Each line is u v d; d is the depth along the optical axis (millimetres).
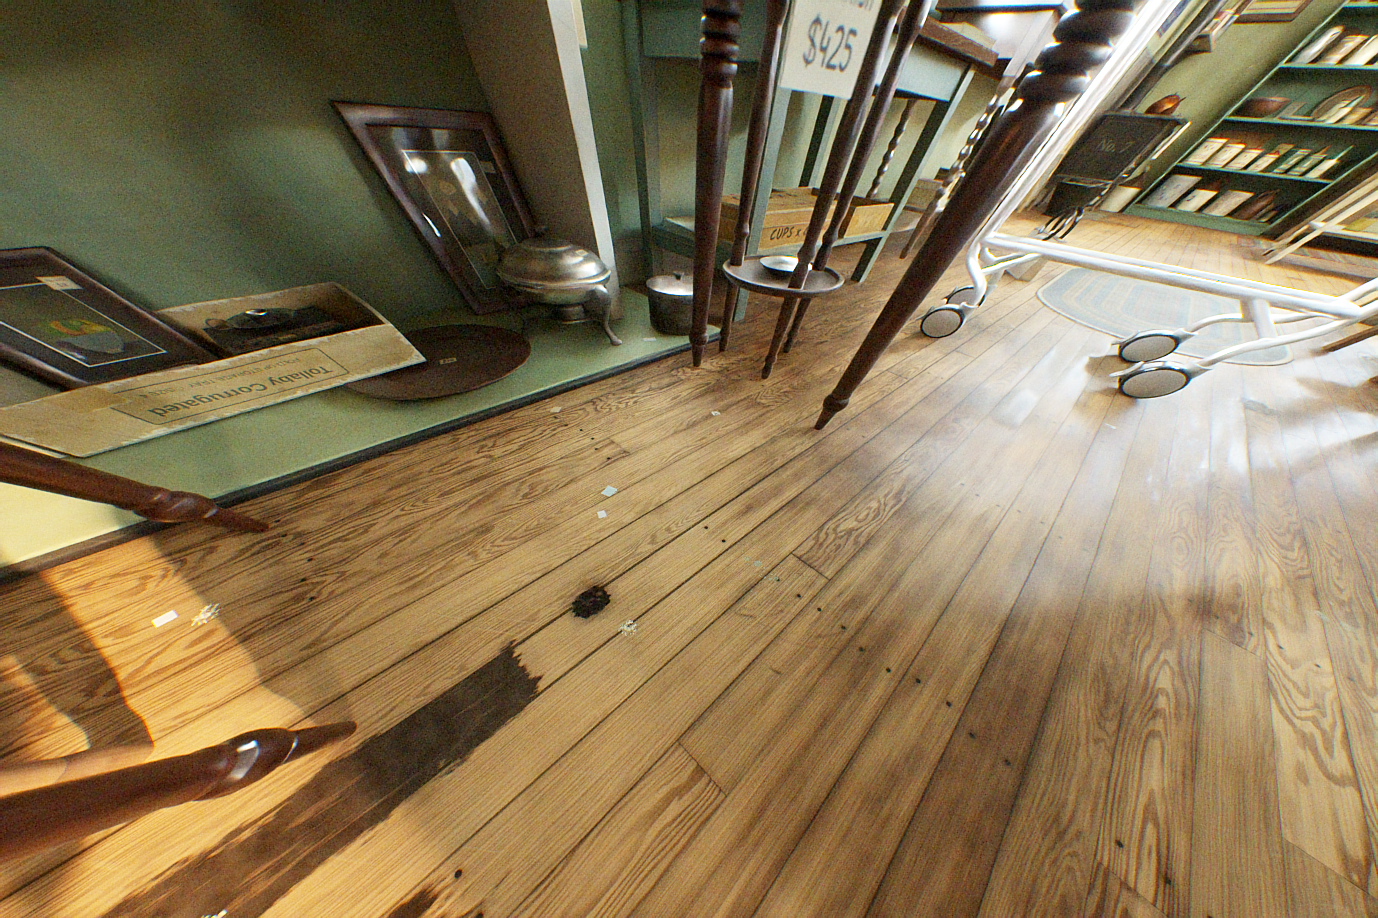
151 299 551
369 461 512
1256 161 2937
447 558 418
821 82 140
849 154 403
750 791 296
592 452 562
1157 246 2331
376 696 320
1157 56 2565
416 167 613
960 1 1004
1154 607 448
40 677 311
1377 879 289
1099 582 468
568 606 390
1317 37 2538
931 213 1392
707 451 585
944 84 791
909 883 267
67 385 503
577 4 456
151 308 557
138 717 297
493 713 318
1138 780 322
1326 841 303
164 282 547
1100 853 287
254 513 439
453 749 299
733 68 363
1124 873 280
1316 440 766
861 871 269
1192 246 2445
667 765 303
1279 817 312
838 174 419
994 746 331
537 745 305
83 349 502
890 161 1483
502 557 425
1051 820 298
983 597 439
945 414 720
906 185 1006
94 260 496
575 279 622
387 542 426
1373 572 518
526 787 287
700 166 437
